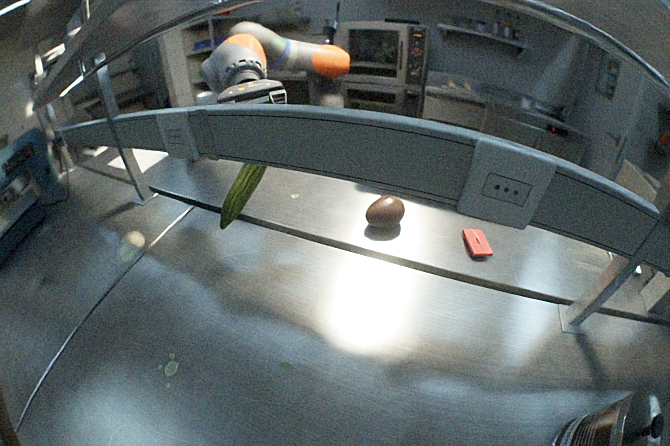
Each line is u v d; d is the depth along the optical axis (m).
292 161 0.287
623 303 0.261
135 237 0.439
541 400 0.195
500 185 0.198
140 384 0.224
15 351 0.169
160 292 0.341
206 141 0.317
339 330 0.307
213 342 0.287
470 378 0.242
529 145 1.633
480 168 0.197
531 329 0.277
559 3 0.103
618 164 1.597
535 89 1.760
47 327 0.242
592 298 0.223
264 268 0.386
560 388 0.197
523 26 1.416
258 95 0.412
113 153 0.881
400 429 0.207
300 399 0.238
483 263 0.382
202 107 0.293
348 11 2.016
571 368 0.213
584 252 0.379
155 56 3.129
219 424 0.206
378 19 1.982
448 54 1.966
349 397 0.240
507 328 0.286
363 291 0.353
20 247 0.393
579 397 0.175
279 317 0.321
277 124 0.261
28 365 0.167
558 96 1.662
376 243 0.426
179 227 0.464
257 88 0.403
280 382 0.253
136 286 0.346
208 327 0.303
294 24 2.284
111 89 0.355
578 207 0.175
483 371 0.246
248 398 0.235
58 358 0.208
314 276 0.375
